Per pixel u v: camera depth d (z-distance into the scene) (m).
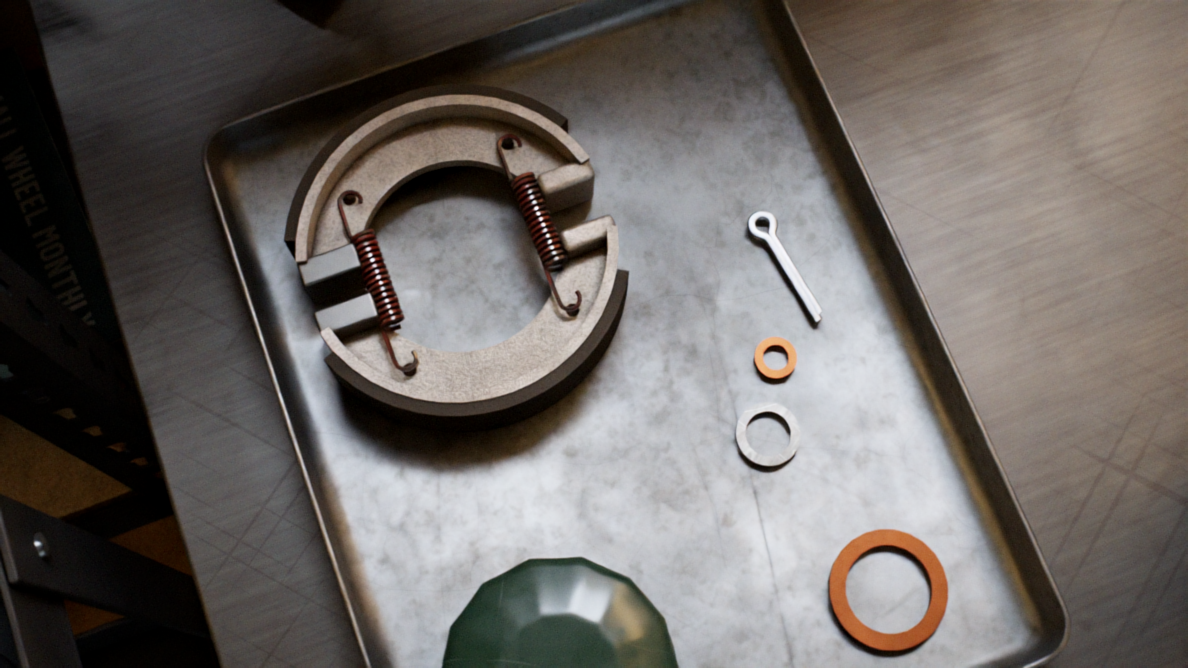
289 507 0.447
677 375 0.458
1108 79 0.492
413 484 0.448
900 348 0.462
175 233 0.473
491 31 0.470
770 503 0.447
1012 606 0.439
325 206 0.456
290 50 0.492
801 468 0.450
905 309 0.461
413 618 0.436
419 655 0.433
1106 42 0.496
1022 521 0.426
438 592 0.438
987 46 0.495
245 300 0.466
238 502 0.447
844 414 0.455
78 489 0.799
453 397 0.428
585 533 0.444
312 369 0.458
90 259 0.825
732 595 0.439
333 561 0.421
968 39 0.496
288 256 0.469
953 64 0.493
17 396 0.587
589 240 0.445
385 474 0.448
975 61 0.493
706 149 0.481
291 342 0.460
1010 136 0.485
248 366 0.460
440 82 0.484
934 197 0.479
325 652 0.435
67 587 0.496
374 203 0.456
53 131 0.852
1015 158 0.483
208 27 0.494
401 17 0.496
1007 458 0.454
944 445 0.453
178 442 0.453
